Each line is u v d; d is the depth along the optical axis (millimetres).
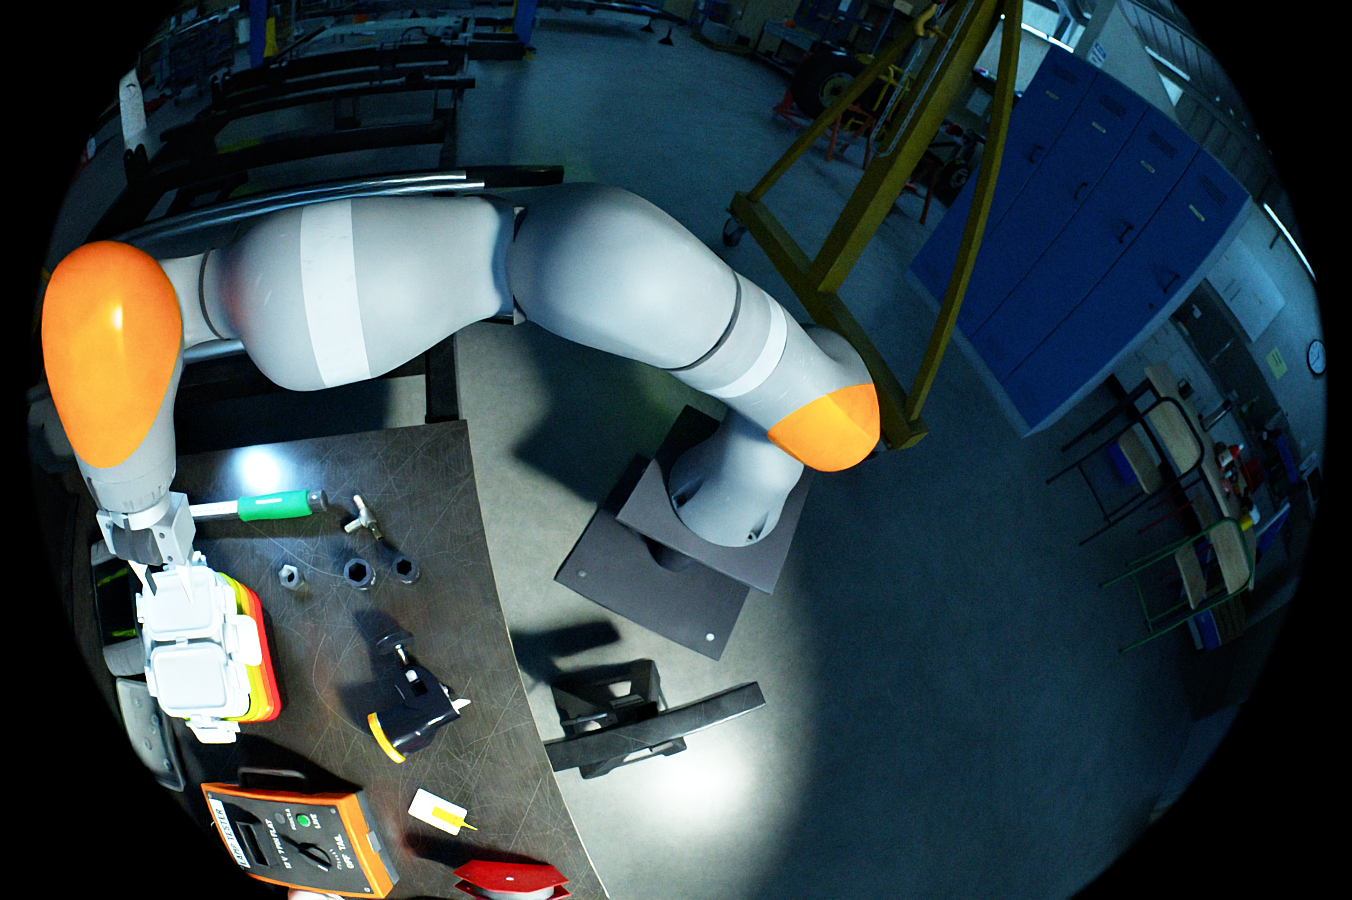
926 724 1088
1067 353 1755
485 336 1557
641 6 6241
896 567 1422
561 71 3768
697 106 3834
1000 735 1083
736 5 7522
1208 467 1279
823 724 1050
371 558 538
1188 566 1231
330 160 2026
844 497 1545
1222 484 1273
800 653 1173
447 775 401
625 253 293
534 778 432
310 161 1986
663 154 2858
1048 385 1874
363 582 484
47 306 84
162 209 1464
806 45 5569
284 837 214
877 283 2531
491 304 365
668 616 1149
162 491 213
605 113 3158
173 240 785
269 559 478
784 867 761
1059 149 1533
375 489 597
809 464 624
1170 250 1162
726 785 901
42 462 323
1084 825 802
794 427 562
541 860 360
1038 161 1661
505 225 338
